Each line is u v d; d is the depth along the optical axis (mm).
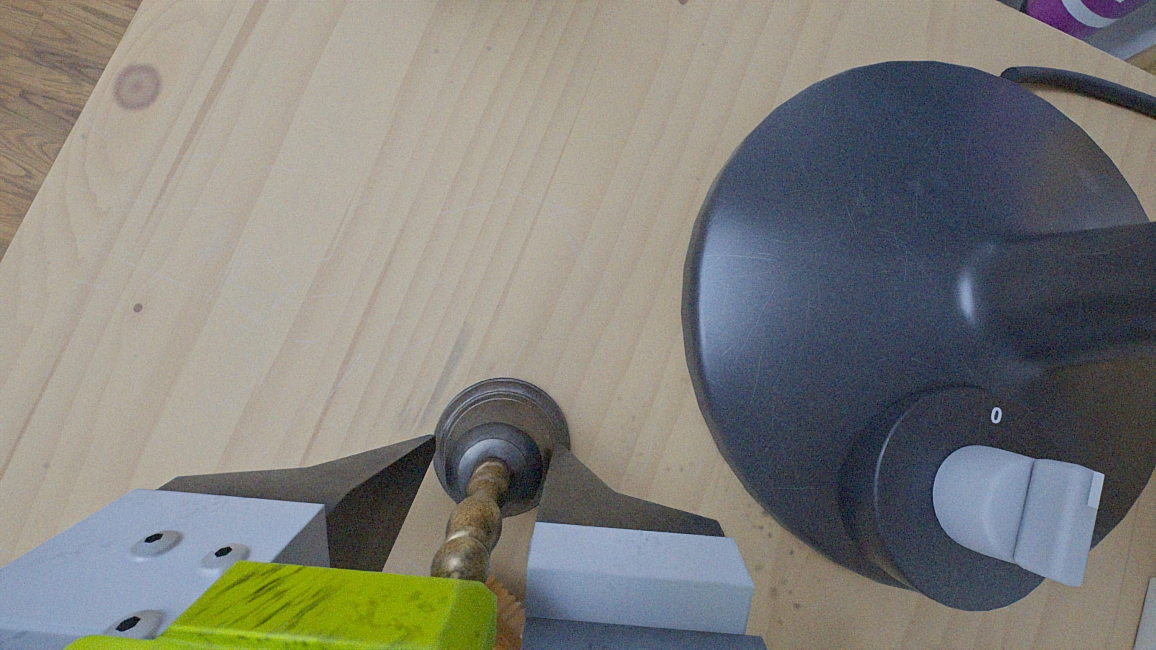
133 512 76
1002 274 130
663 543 77
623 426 161
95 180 149
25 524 138
